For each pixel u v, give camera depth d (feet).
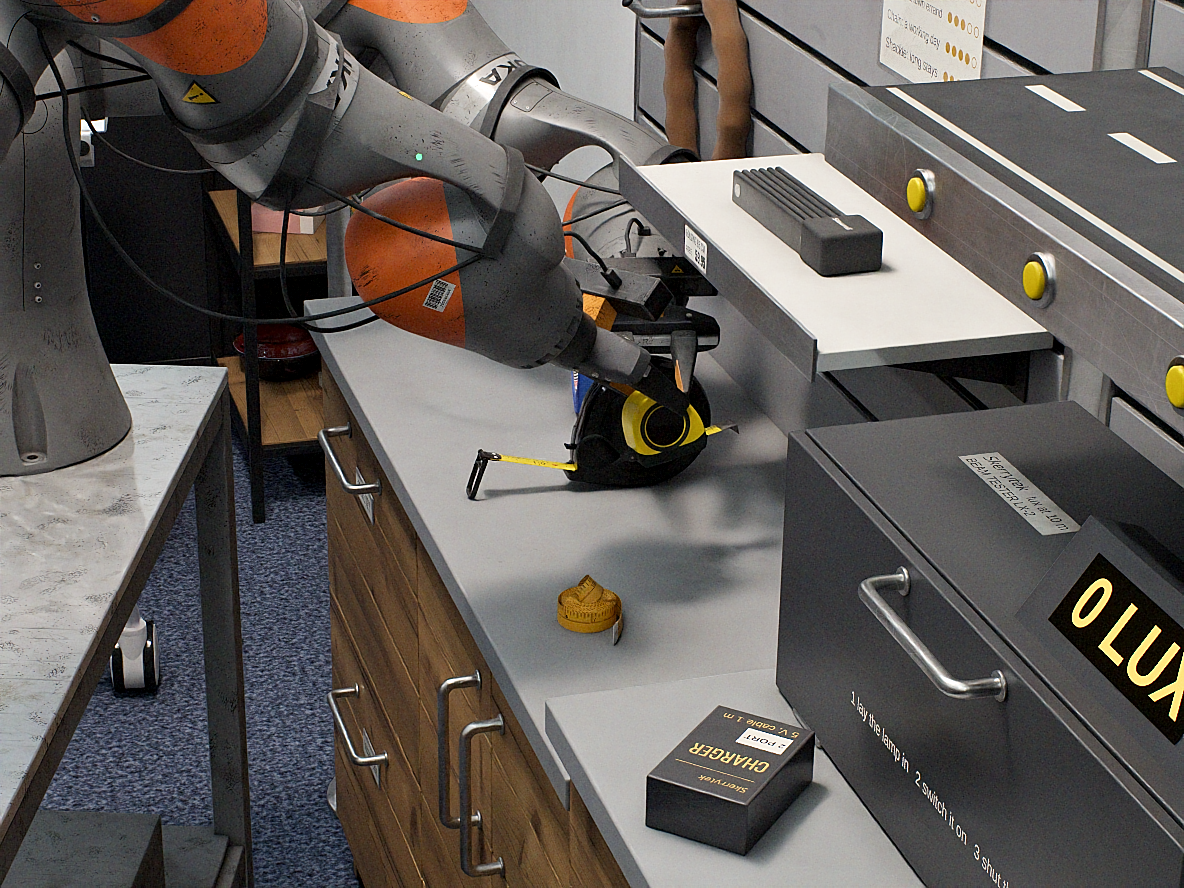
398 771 8.719
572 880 6.007
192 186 14.395
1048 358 6.221
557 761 6.203
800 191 6.868
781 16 7.785
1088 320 4.222
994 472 5.409
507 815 7.085
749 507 7.628
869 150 5.079
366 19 8.068
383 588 8.630
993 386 6.552
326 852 10.518
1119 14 5.743
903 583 5.016
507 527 7.470
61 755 6.496
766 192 6.850
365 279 6.291
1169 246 4.318
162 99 6.030
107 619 6.948
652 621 6.913
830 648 5.493
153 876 8.754
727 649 6.765
